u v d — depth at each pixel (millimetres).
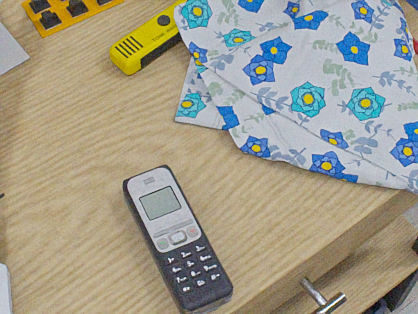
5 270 653
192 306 630
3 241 686
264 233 697
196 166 739
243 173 735
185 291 635
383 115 752
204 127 766
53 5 859
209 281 642
